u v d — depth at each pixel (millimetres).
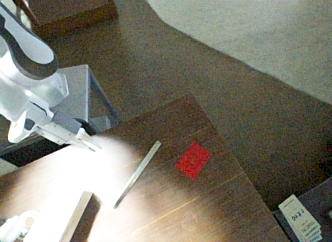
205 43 2198
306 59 2050
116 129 891
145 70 2045
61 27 2255
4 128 1782
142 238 694
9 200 764
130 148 848
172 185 773
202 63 2066
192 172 783
